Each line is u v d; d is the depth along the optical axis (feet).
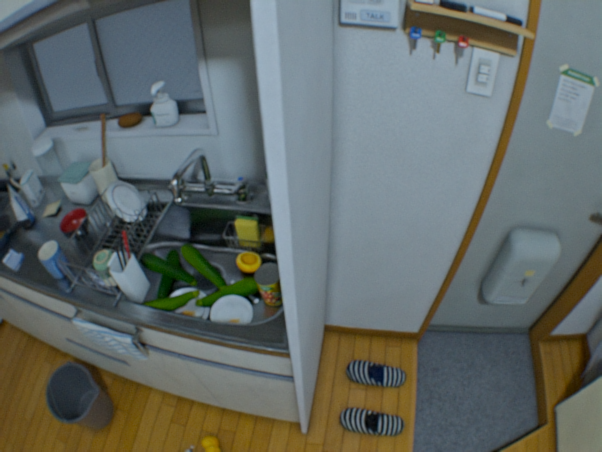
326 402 4.528
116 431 4.058
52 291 2.598
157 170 3.520
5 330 5.100
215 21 2.271
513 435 3.974
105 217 3.305
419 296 4.353
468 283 4.608
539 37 2.077
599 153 2.636
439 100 2.460
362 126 2.787
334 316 5.043
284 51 0.848
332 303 4.790
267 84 0.861
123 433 4.052
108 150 3.409
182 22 2.580
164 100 2.958
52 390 3.744
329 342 5.218
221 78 2.647
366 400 4.510
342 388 4.670
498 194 3.420
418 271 3.992
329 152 2.736
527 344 5.101
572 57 2.067
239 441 4.120
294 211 1.297
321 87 1.775
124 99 3.263
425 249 3.703
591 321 4.237
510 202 3.454
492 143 2.607
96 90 3.297
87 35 2.762
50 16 1.352
